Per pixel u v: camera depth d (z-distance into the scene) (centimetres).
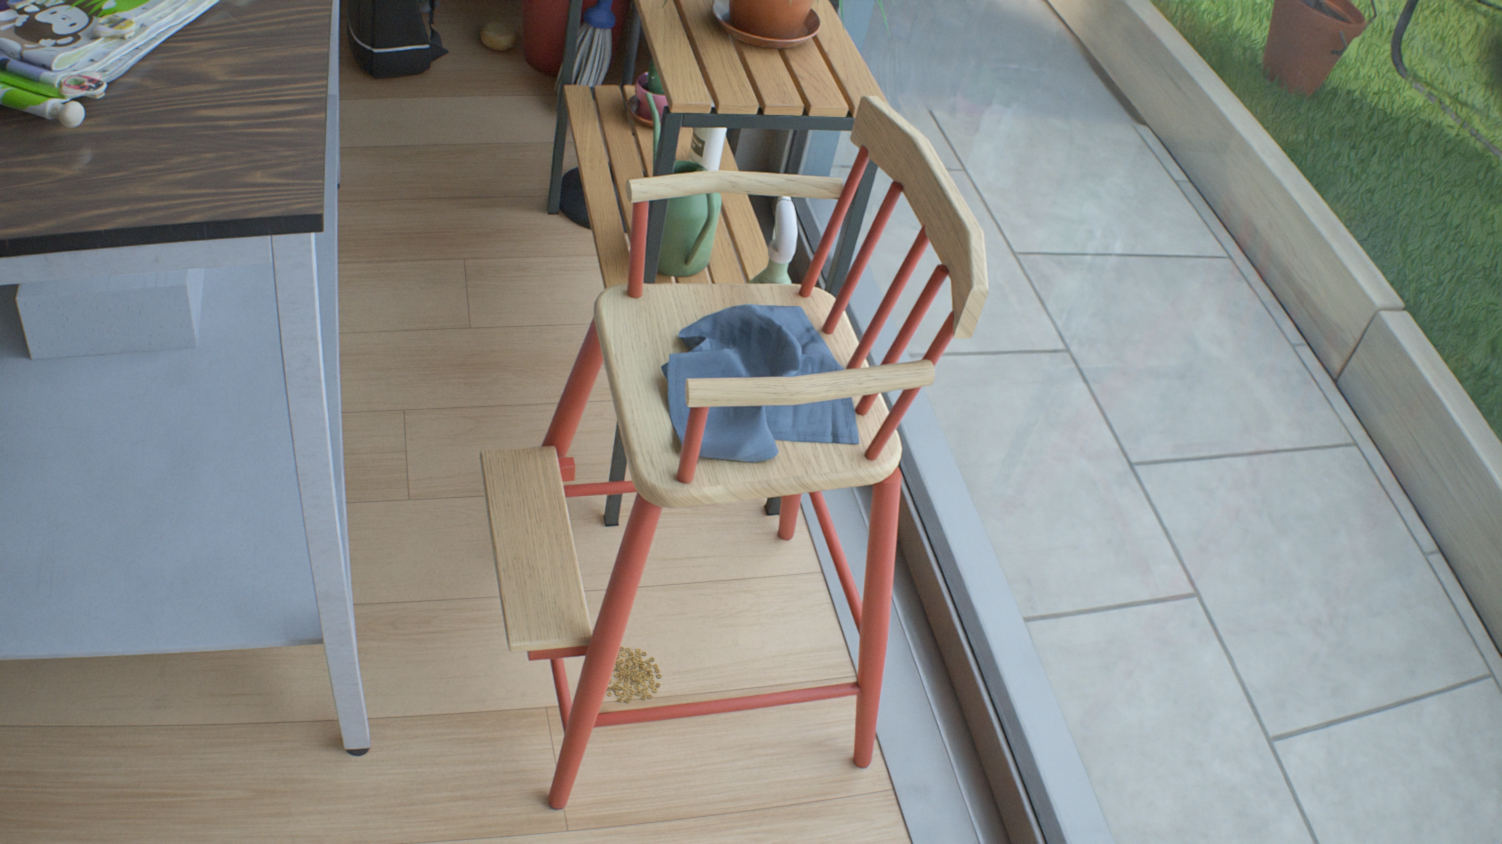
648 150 212.7
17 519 142.0
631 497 197.4
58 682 151.0
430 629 172.6
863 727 163.4
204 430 159.9
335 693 144.1
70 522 144.0
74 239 88.7
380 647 168.6
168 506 149.7
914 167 131.6
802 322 146.9
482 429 201.3
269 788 149.1
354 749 154.4
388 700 162.9
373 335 211.5
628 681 173.2
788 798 164.7
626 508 195.6
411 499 188.3
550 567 147.5
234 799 146.6
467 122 261.9
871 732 164.5
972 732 175.7
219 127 101.0
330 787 151.5
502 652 172.5
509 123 264.2
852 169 140.2
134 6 111.8
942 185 126.2
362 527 182.6
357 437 194.7
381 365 206.9
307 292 101.5
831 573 193.6
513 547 148.5
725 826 159.9
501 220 240.0
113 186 93.0
